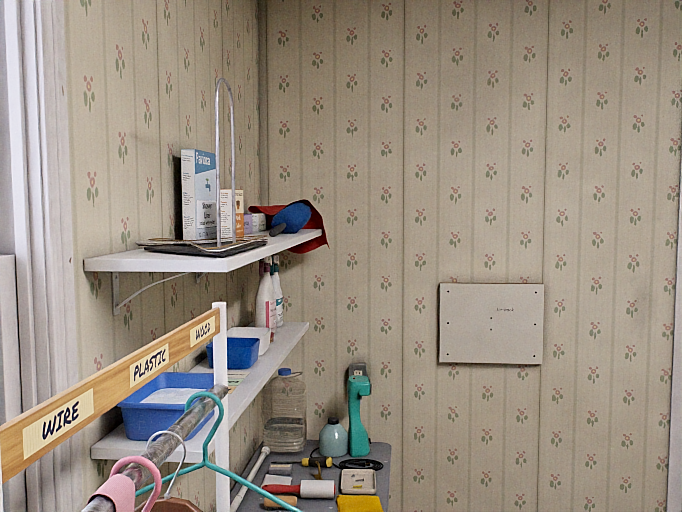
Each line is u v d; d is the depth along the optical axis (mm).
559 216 2368
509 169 2373
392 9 2368
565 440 2436
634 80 2301
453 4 2344
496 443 2464
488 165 2379
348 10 2385
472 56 2353
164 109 1493
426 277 2438
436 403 2475
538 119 2347
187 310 1657
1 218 1002
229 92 1313
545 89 2336
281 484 1956
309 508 1879
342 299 2479
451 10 2347
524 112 2350
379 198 2431
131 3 1313
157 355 752
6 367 977
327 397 2518
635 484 2422
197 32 1724
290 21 2410
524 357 2394
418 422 2489
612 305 2376
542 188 2366
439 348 2442
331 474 2112
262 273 2065
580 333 2396
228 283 2036
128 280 1306
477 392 2455
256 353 1739
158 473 699
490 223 2396
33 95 980
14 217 988
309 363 2514
